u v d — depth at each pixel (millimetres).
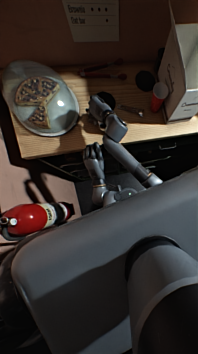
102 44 529
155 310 51
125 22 478
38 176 797
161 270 66
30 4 392
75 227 117
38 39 473
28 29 442
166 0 445
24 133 549
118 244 112
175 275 60
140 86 620
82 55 552
